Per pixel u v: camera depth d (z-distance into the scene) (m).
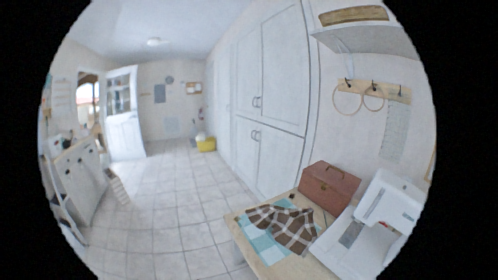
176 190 1.561
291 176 0.911
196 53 2.839
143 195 1.345
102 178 1.128
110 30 0.723
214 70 2.557
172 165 2.200
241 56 1.390
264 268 0.229
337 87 0.517
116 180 1.029
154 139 3.482
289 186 0.935
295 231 0.344
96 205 0.817
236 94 1.651
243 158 1.704
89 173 0.837
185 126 3.808
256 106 1.189
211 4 0.961
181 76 3.319
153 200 1.300
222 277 0.552
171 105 3.452
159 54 2.388
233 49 1.578
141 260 0.513
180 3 0.828
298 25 0.584
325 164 0.557
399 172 0.219
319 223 0.360
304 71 0.676
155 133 3.462
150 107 3.194
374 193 0.158
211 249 0.813
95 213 0.719
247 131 1.514
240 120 1.633
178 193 1.508
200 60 3.386
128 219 0.899
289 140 0.905
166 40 1.772
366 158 0.406
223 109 2.223
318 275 0.157
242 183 1.793
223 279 0.534
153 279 0.380
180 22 1.275
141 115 3.131
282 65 0.846
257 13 0.933
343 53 0.416
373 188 0.164
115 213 0.893
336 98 0.538
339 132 0.553
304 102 0.732
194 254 0.739
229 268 0.639
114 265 0.296
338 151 0.566
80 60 0.631
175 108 3.528
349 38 0.263
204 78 3.615
